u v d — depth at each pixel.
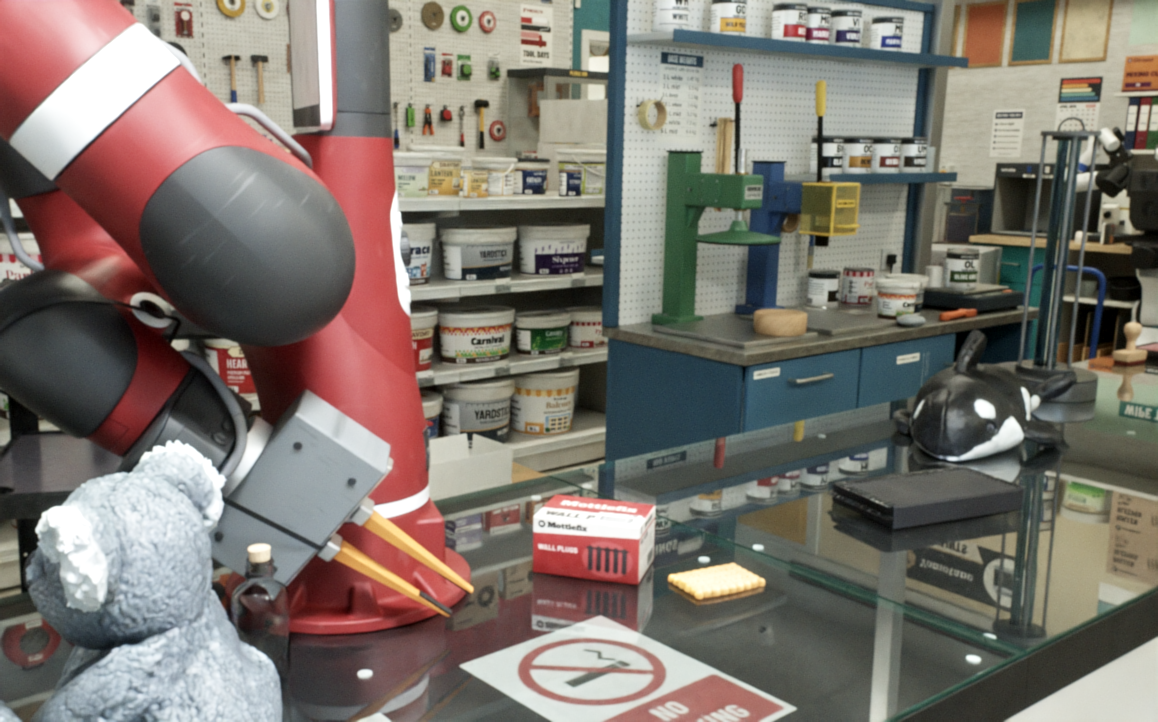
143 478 0.706
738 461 1.496
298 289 0.738
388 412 0.957
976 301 4.023
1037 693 0.950
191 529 0.706
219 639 0.724
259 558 0.827
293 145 0.841
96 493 0.687
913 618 1.012
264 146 0.738
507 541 1.178
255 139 0.734
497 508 1.283
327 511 0.861
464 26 7.057
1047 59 7.293
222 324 0.748
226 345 4.115
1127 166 6.016
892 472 1.463
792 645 0.950
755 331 3.449
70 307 0.783
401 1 6.785
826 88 4.110
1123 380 2.088
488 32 7.209
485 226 4.912
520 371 4.891
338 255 0.758
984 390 1.517
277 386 0.953
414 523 0.986
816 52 3.727
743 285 3.998
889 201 4.467
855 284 4.186
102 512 0.664
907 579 1.102
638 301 3.679
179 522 0.697
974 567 1.140
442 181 4.674
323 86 0.820
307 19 0.883
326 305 0.761
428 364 4.659
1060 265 1.841
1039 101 7.362
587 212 5.477
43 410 0.792
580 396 5.715
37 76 0.661
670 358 3.424
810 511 1.298
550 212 5.420
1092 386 1.861
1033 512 1.318
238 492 0.849
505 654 0.919
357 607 0.942
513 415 5.150
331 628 0.927
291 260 0.730
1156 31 6.811
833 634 0.974
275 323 0.747
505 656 0.915
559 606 1.016
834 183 3.667
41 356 0.773
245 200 0.711
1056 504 1.350
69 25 0.665
